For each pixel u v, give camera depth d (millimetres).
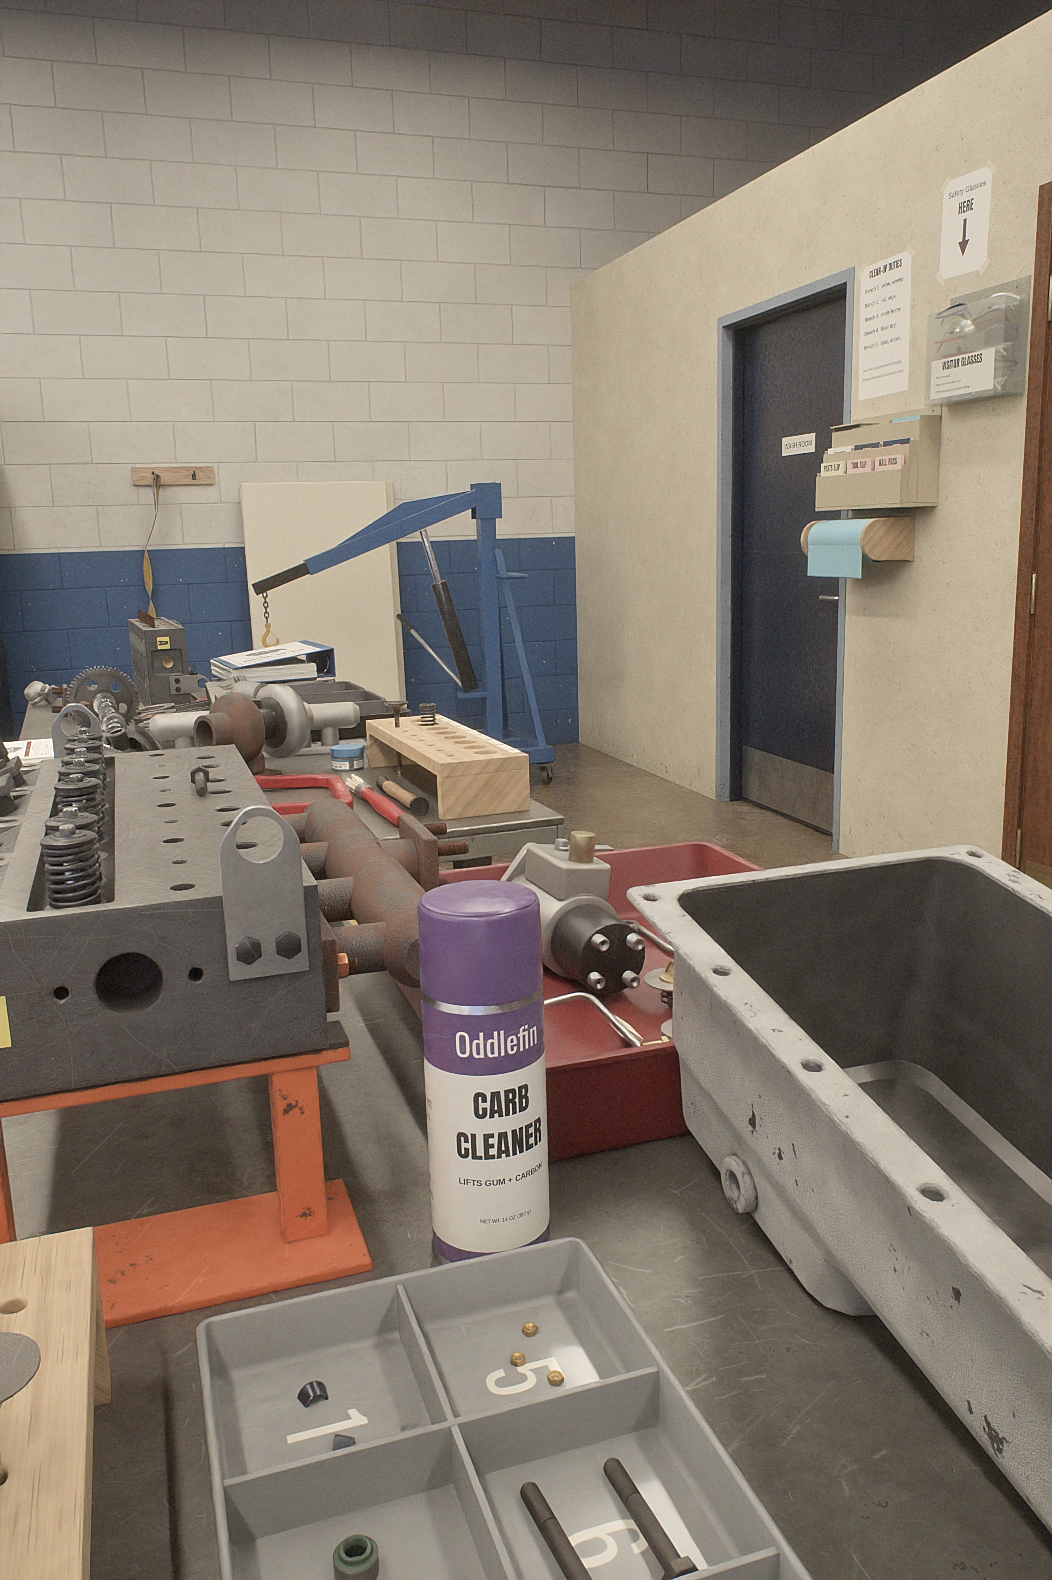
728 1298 603
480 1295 587
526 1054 609
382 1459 472
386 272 6208
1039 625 3421
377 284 6205
